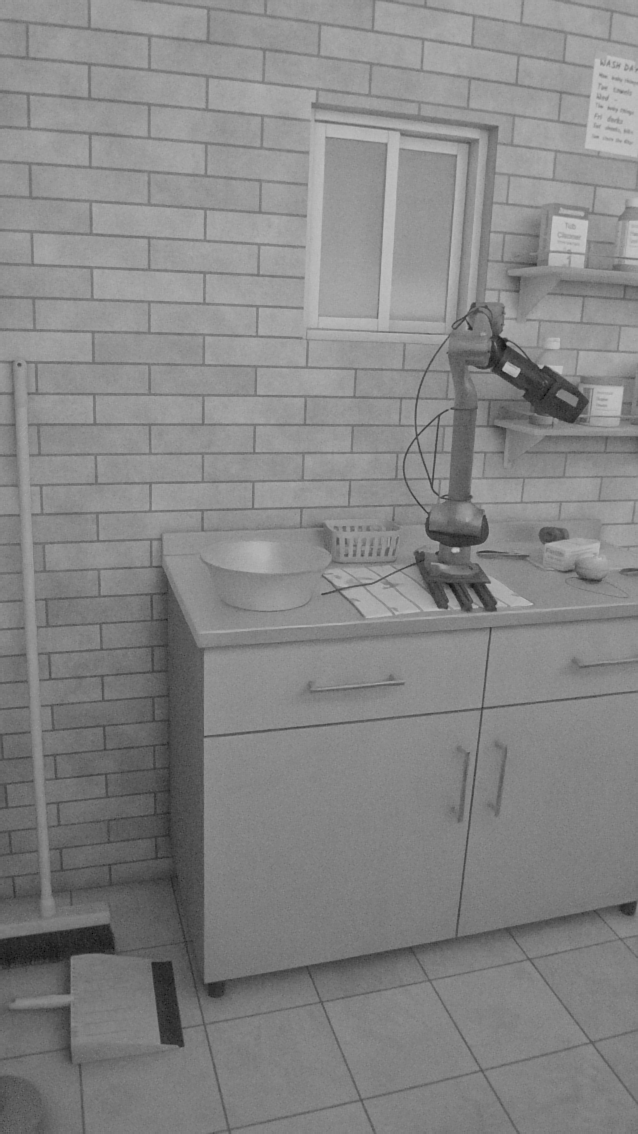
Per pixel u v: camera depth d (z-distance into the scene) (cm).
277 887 164.1
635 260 188.8
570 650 168.7
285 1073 156.1
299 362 185.8
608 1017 171.6
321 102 172.0
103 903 185.5
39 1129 141.7
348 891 169.3
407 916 175.7
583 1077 156.8
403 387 194.3
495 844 177.1
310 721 155.9
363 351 189.3
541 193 191.0
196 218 171.4
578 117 188.5
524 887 183.1
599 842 185.9
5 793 193.5
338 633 150.1
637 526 224.1
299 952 170.1
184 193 169.4
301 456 191.9
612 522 221.4
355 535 184.5
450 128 185.5
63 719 192.6
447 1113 148.6
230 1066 157.1
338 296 191.0
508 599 165.5
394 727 161.6
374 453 196.7
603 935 196.3
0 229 161.5
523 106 184.2
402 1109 149.2
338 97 172.6
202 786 154.7
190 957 185.1
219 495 188.9
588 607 164.4
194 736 160.2
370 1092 152.6
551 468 211.5
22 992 172.3
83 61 157.4
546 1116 148.3
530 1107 150.1
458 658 161.4
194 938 174.6
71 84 157.9
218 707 149.7
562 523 215.0
